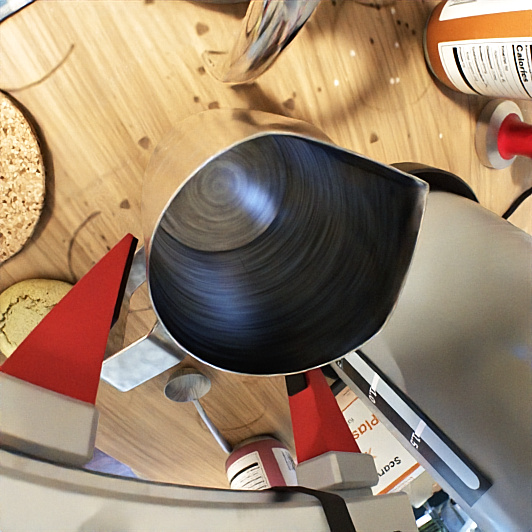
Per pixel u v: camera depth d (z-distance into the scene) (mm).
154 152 125
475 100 198
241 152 166
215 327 117
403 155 200
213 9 129
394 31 159
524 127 183
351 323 109
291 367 105
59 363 55
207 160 62
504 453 90
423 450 127
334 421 104
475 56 131
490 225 141
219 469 301
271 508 53
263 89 156
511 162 220
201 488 59
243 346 112
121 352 92
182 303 116
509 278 114
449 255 137
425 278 139
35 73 116
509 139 194
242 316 132
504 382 97
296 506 57
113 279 79
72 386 54
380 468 223
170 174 77
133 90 137
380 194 96
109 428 229
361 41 157
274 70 153
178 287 127
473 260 129
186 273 150
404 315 141
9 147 122
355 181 108
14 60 110
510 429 90
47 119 128
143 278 157
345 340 107
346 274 123
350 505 66
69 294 66
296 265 154
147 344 91
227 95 152
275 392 266
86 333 64
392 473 214
